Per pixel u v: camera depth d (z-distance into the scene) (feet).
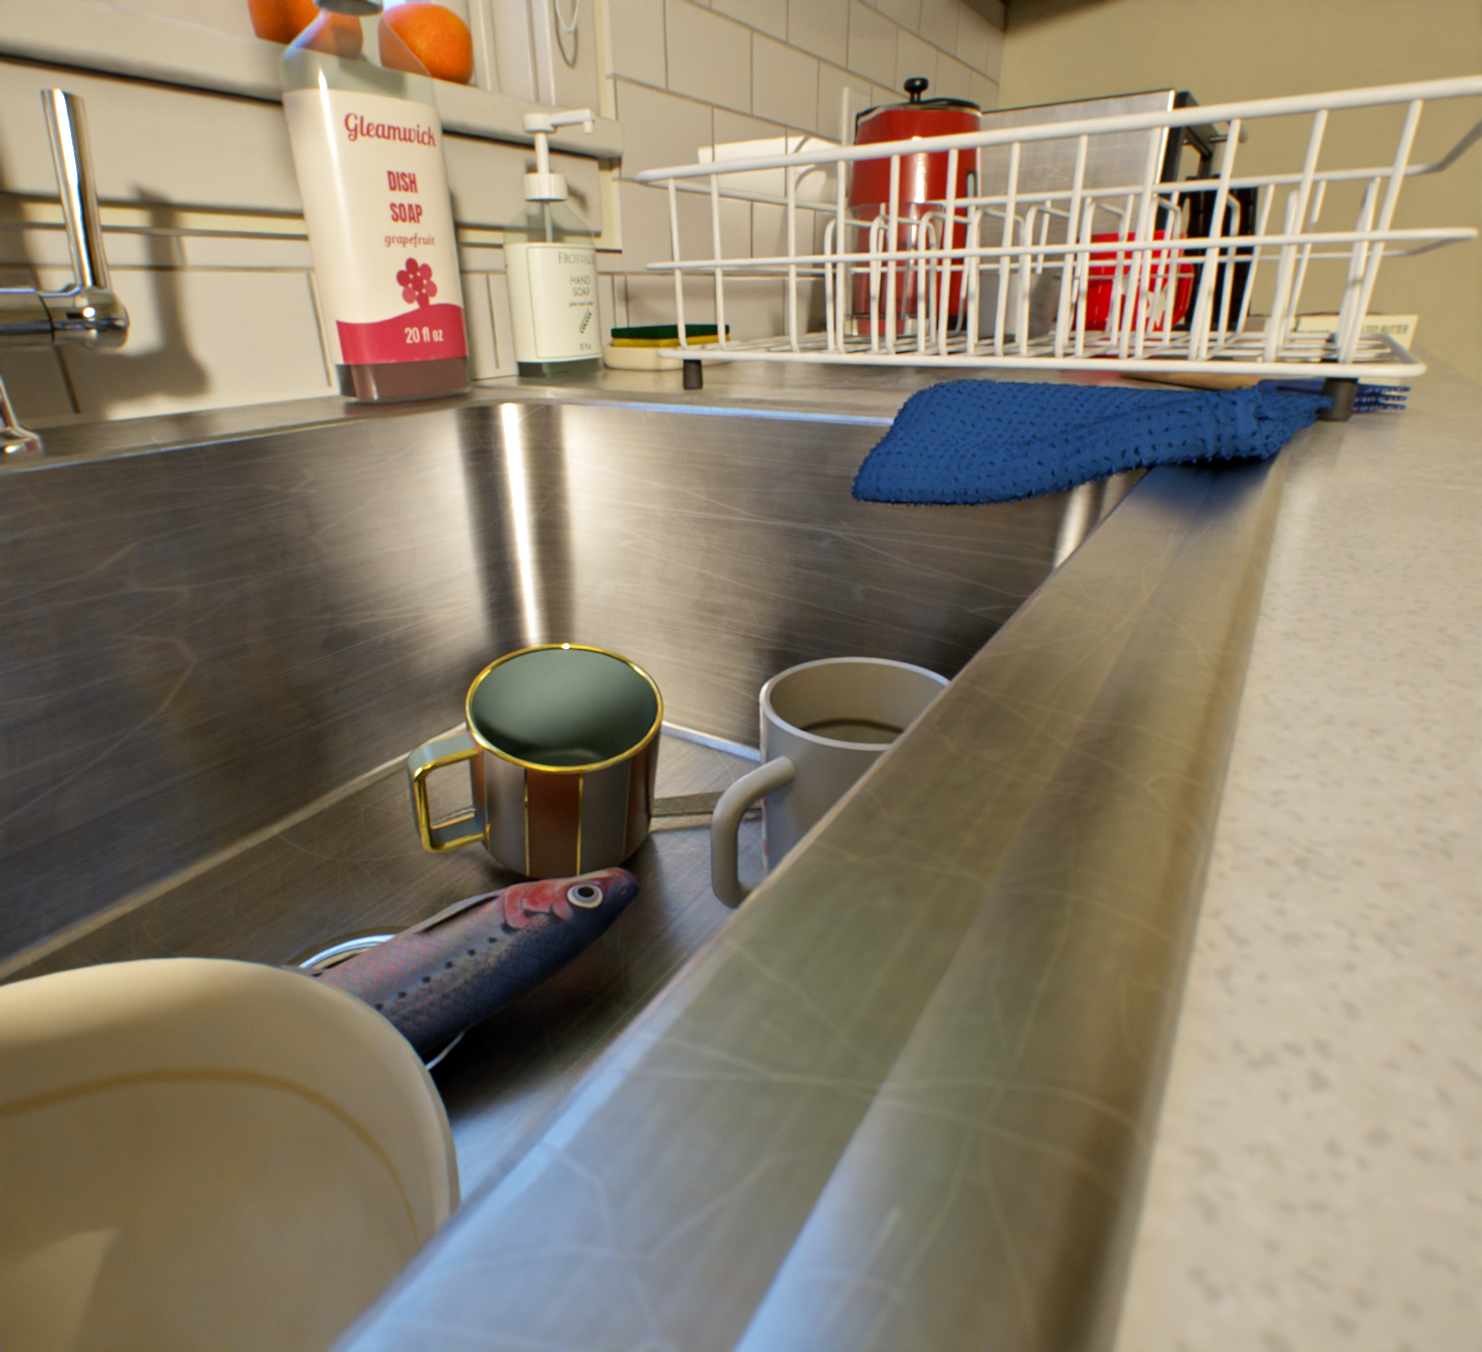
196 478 1.254
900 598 1.382
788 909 0.270
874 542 1.379
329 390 1.838
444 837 1.276
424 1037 0.926
